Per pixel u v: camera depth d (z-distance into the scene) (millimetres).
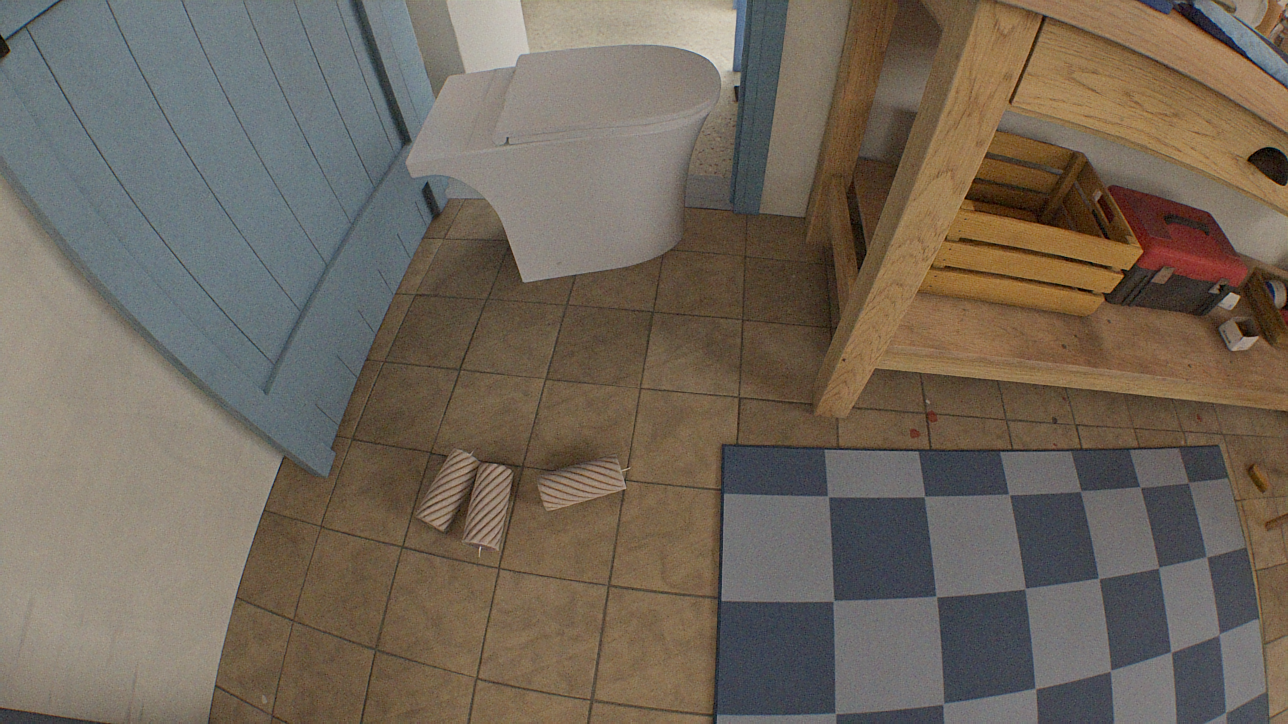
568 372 1112
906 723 723
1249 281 940
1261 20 388
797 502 950
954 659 778
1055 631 785
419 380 1100
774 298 1224
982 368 888
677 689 777
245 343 731
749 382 1099
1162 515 891
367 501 943
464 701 751
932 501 944
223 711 672
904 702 744
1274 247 1045
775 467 989
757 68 1025
